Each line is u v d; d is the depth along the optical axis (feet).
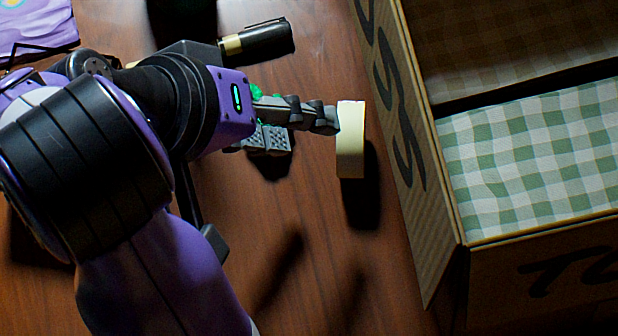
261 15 3.672
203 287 2.087
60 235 1.855
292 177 3.443
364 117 3.340
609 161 3.237
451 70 3.391
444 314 3.048
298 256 3.343
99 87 1.905
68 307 3.346
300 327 3.257
